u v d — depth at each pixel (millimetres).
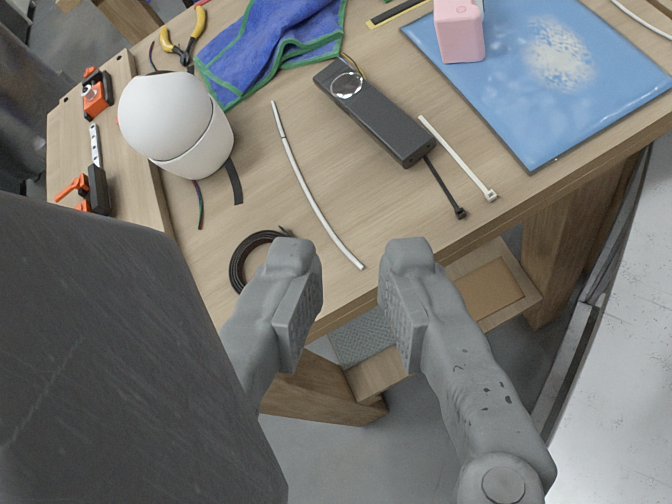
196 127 390
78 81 2374
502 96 373
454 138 377
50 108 1684
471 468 92
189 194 452
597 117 337
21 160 1704
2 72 1449
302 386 662
